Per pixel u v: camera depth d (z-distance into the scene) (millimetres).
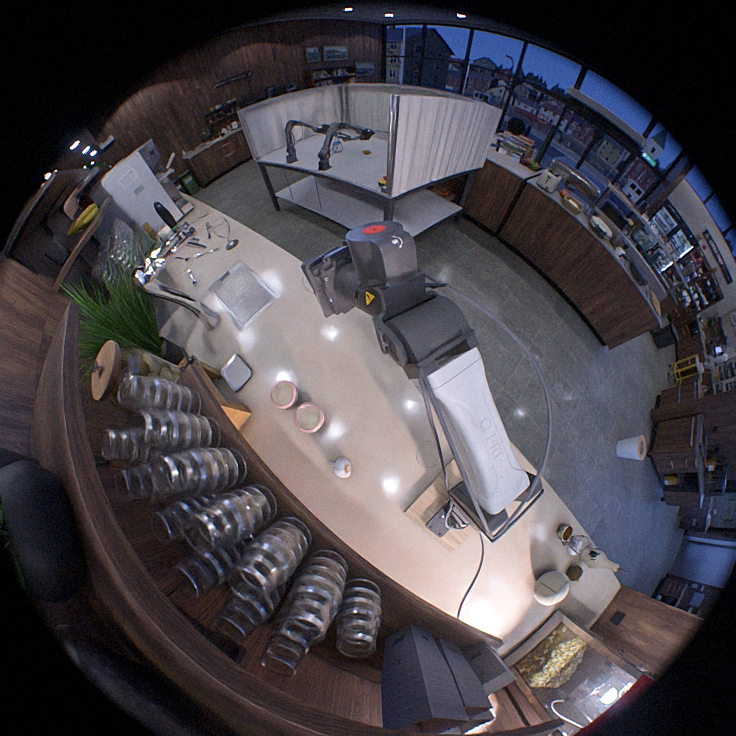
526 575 573
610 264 1031
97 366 225
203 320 677
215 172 2222
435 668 181
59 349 74
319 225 1957
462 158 984
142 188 464
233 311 754
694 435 709
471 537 613
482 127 706
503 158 1139
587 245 1111
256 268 790
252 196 2155
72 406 74
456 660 221
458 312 199
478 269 1850
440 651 249
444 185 1911
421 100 410
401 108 443
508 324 1744
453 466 645
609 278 1134
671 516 1230
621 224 815
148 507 290
